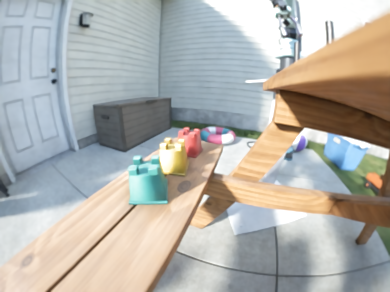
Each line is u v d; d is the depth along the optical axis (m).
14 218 0.349
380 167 0.941
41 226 0.417
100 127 1.455
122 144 1.386
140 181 0.259
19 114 0.692
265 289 0.299
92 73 1.350
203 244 0.542
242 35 1.849
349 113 0.207
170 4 1.978
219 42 2.048
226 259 0.462
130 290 0.106
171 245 0.187
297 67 0.135
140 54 2.051
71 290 0.074
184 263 0.447
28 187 0.641
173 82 2.667
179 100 2.766
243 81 2.175
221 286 0.344
